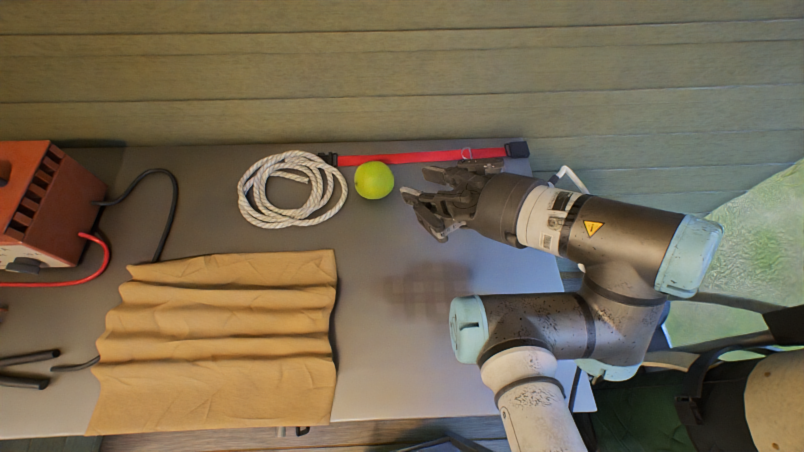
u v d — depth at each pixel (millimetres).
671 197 935
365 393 479
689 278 242
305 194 626
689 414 561
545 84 585
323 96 589
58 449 1035
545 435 225
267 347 483
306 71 545
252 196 624
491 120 655
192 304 515
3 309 524
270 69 539
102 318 525
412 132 676
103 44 492
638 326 286
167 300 517
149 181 637
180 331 500
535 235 320
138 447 1177
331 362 469
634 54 541
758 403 484
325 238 586
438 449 1049
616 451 816
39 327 518
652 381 728
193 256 568
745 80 597
